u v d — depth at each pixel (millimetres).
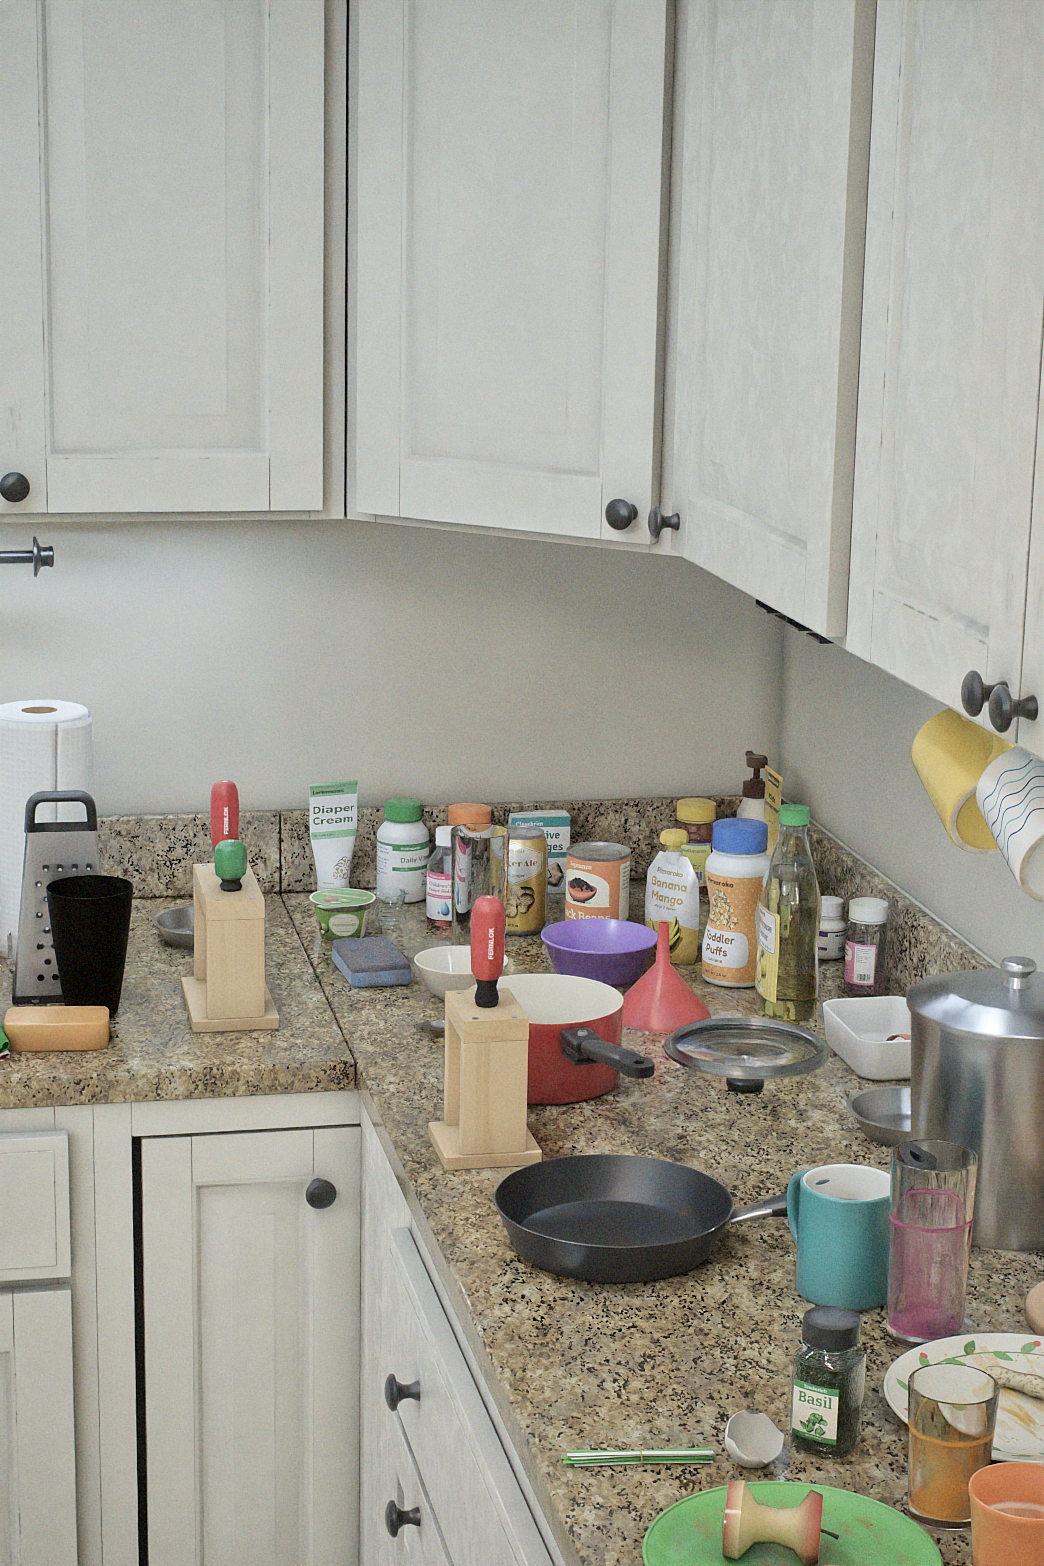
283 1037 2749
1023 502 1765
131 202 2747
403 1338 2338
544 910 3124
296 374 2824
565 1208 2307
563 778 3341
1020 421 1766
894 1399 1940
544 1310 2116
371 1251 2702
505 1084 2392
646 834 3361
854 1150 2469
